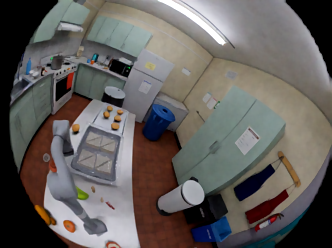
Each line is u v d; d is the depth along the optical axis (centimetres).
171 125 308.8
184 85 307.6
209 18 98.5
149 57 178.6
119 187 51.3
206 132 158.7
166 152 237.9
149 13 160.6
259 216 53.4
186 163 171.3
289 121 74.2
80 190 30.4
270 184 71.2
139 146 206.1
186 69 278.3
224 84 208.1
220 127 138.5
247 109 108.0
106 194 42.1
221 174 109.4
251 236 37.3
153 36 205.1
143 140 227.1
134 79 198.0
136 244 22.8
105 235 19.0
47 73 55.8
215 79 238.7
